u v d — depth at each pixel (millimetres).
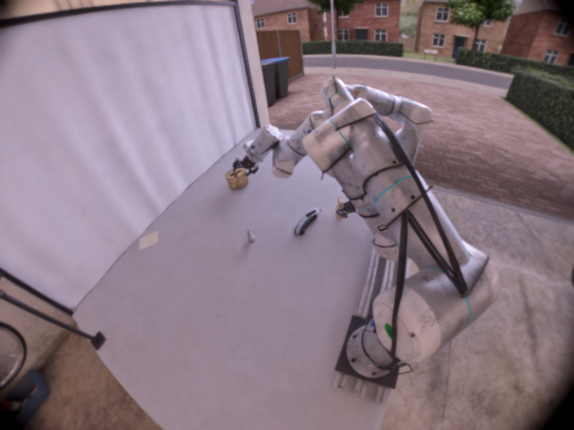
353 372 482
